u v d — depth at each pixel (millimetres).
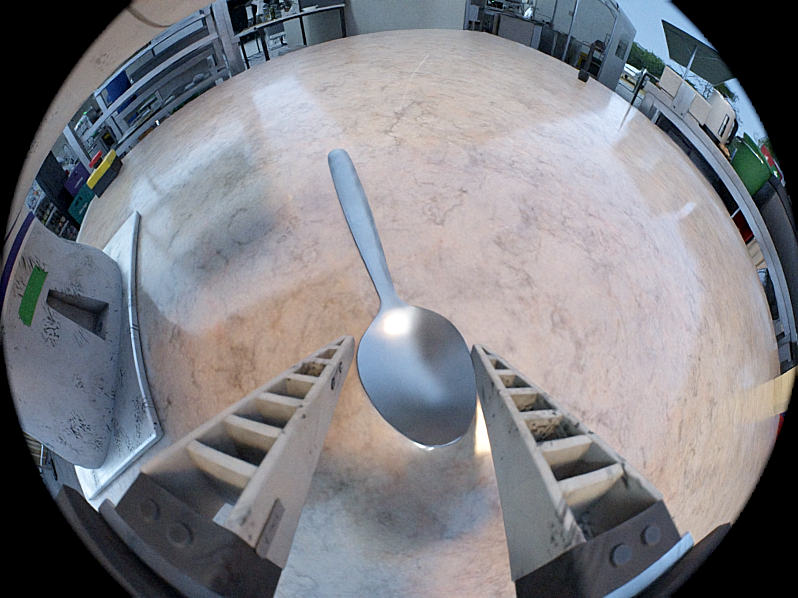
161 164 192
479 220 136
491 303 116
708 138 206
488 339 110
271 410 54
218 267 125
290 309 115
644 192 164
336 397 77
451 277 121
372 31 1537
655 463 74
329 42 391
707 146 229
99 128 1632
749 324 99
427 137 169
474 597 56
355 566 67
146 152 228
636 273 124
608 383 98
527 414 53
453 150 162
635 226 142
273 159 163
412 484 86
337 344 93
